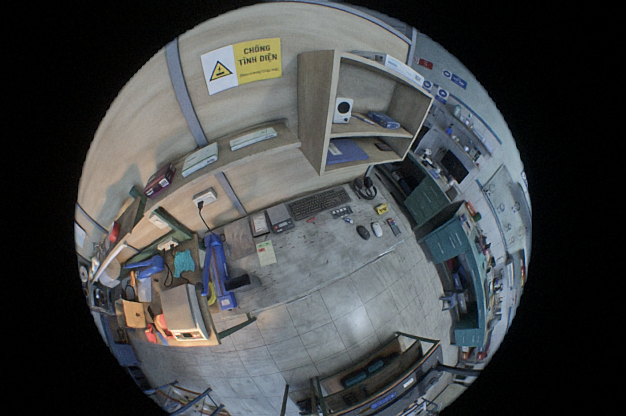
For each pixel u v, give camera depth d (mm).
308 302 1384
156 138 241
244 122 413
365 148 625
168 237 650
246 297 689
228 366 953
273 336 1202
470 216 935
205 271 551
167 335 433
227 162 350
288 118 472
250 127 435
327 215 922
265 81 292
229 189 659
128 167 209
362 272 1525
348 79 341
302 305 1369
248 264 773
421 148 1260
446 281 1375
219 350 1045
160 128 224
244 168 612
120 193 236
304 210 910
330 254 809
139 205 327
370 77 328
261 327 1242
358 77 331
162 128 230
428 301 1286
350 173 989
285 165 707
